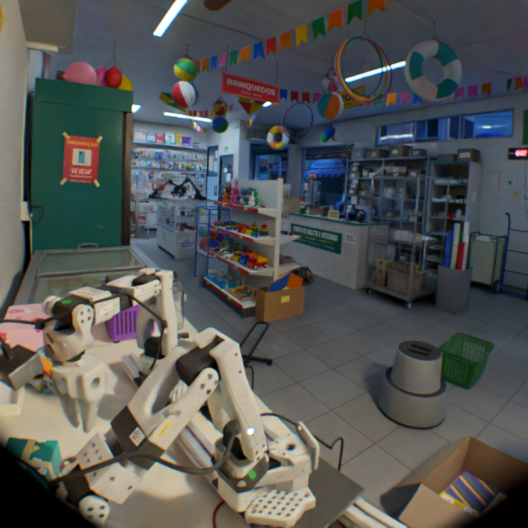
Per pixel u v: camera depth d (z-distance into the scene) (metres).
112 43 3.433
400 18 2.691
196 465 0.442
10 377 0.281
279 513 0.330
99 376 0.356
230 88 3.586
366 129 6.671
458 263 3.468
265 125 8.051
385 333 2.955
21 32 1.371
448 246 3.565
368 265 4.370
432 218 5.161
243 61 3.961
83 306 0.344
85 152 1.996
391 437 1.622
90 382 0.342
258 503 0.341
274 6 2.647
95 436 0.238
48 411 0.518
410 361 1.755
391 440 1.599
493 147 4.624
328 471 0.412
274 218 3.336
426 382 1.720
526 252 4.248
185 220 8.777
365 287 4.372
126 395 0.603
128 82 3.425
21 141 1.721
